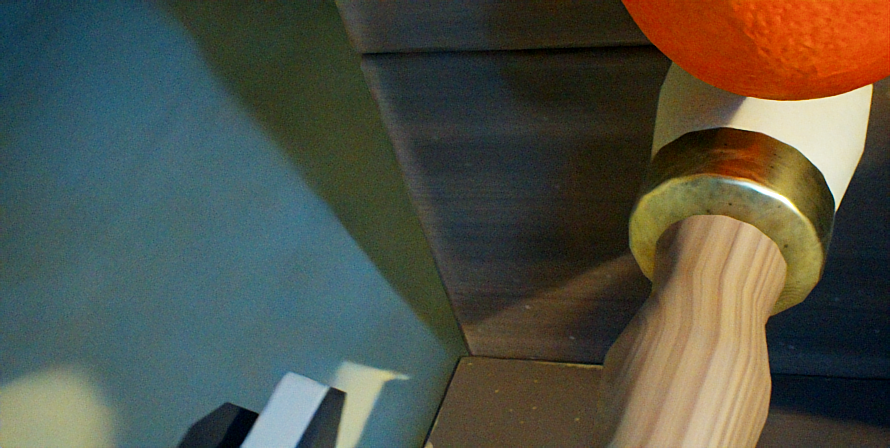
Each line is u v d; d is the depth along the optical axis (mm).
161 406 550
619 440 306
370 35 421
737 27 291
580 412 467
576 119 419
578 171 431
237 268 595
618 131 417
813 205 345
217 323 575
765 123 353
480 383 487
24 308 611
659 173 353
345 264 580
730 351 315
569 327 476
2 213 662
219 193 633
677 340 316
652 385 311
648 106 408
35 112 714
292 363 549
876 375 449
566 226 447
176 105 688
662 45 310
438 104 430
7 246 644
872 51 293
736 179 340
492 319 484
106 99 707
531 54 411
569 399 472
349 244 588
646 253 359
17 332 602
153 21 746
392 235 585
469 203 453
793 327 446
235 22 726
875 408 440
